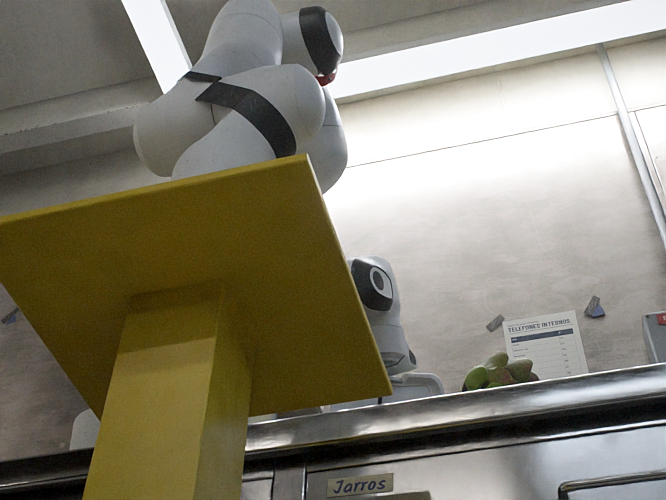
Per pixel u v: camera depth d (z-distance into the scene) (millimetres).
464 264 2140
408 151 2493
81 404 2137
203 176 859
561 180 2256
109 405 853
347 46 2521
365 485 1111
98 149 2865
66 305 967
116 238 903
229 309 933
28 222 891
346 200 2412
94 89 2713
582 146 2324
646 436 1062
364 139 2582
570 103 2461
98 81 2701
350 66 2426
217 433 837
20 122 2686
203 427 807
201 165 1078
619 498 1018
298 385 1045
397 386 1528
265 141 1138
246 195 863
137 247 910
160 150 1203
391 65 2403
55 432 2095
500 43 2353
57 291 953
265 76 1176
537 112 2470
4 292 2505
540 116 2455
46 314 977
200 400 827
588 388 1098
